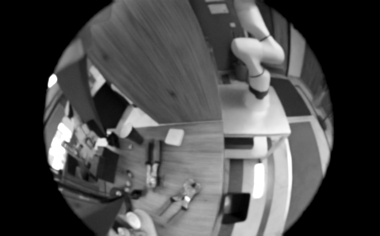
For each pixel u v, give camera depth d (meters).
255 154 0.701
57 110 1.011
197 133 0.400
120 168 0.419
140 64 0.190
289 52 0.725
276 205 0.419
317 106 0.526
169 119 0.435
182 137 0.408
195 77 0.225
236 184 0.788
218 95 0.273
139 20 0.082
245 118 0.480
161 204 0.271
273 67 1.274
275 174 0.648
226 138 0.780
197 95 0.284
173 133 0.418
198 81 0.236
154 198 0.291
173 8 0.069
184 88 0.263
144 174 0.364
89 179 0.451
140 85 0.257
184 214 0.231
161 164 0.370
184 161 0.350
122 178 0.379
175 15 0.085
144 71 0.211
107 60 0.154
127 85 0.254
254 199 0.607
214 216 0.202
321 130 0.400
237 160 0.928
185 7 0.068
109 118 1.896
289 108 0.932
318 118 0.492
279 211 0.343
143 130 0.515
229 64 1.618
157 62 0.189
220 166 0.300
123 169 0.410
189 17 0.089
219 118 0.386
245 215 0.417
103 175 0.321
